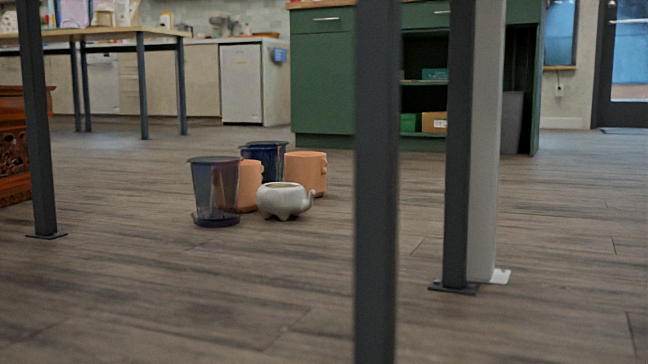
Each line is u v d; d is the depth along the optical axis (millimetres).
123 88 6678
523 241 1460
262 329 934
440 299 1062
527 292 1096
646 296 1071
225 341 890
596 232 1546
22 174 1999
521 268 1242
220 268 1254
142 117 4476
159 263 1293
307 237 1512
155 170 2789
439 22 3313
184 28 6676
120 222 1696
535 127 3263
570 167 2808
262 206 1689
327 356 838
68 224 1674
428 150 3513
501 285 1136
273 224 1659
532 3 3106
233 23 6526
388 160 595
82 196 2115
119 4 4694
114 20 5001
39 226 1522
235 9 6637
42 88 1481
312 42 3638
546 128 5509
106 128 5878
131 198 2070
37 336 912
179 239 1499
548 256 1329
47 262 1305
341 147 3735
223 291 1111
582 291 1100
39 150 1484
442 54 3883
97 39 5086
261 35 5937
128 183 2404
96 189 2263
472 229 1146
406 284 1145
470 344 875
